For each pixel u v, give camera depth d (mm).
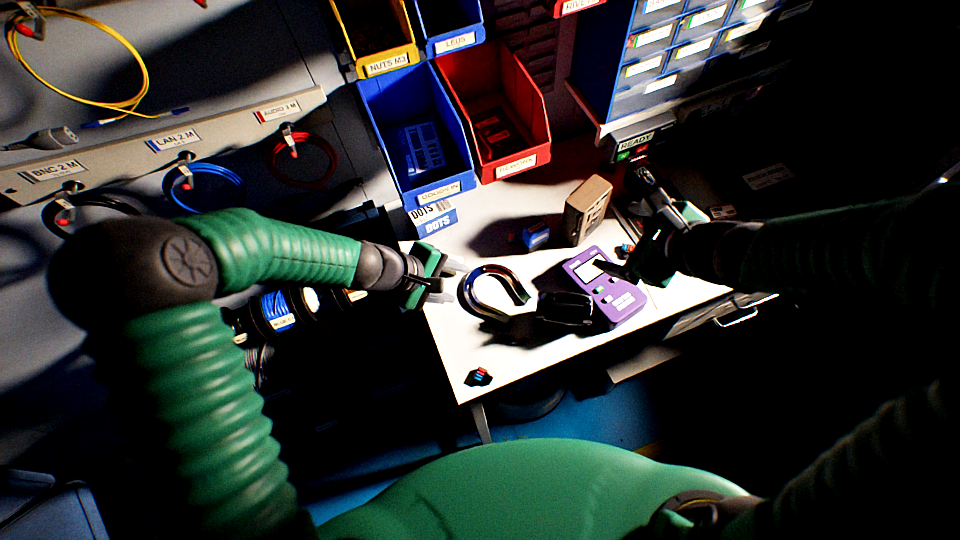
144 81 703
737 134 1208
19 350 1152
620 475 532
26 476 1228
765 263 393
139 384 317
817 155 1135
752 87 1068
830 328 1872
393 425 1772
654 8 813
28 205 854
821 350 1830
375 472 1694
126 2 680
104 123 797
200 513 326
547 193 1149
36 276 997
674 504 510
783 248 371
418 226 1054
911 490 231
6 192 823
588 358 1859
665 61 935
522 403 1588
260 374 1210
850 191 1093
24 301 1039
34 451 1535
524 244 1058
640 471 534
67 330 1153
